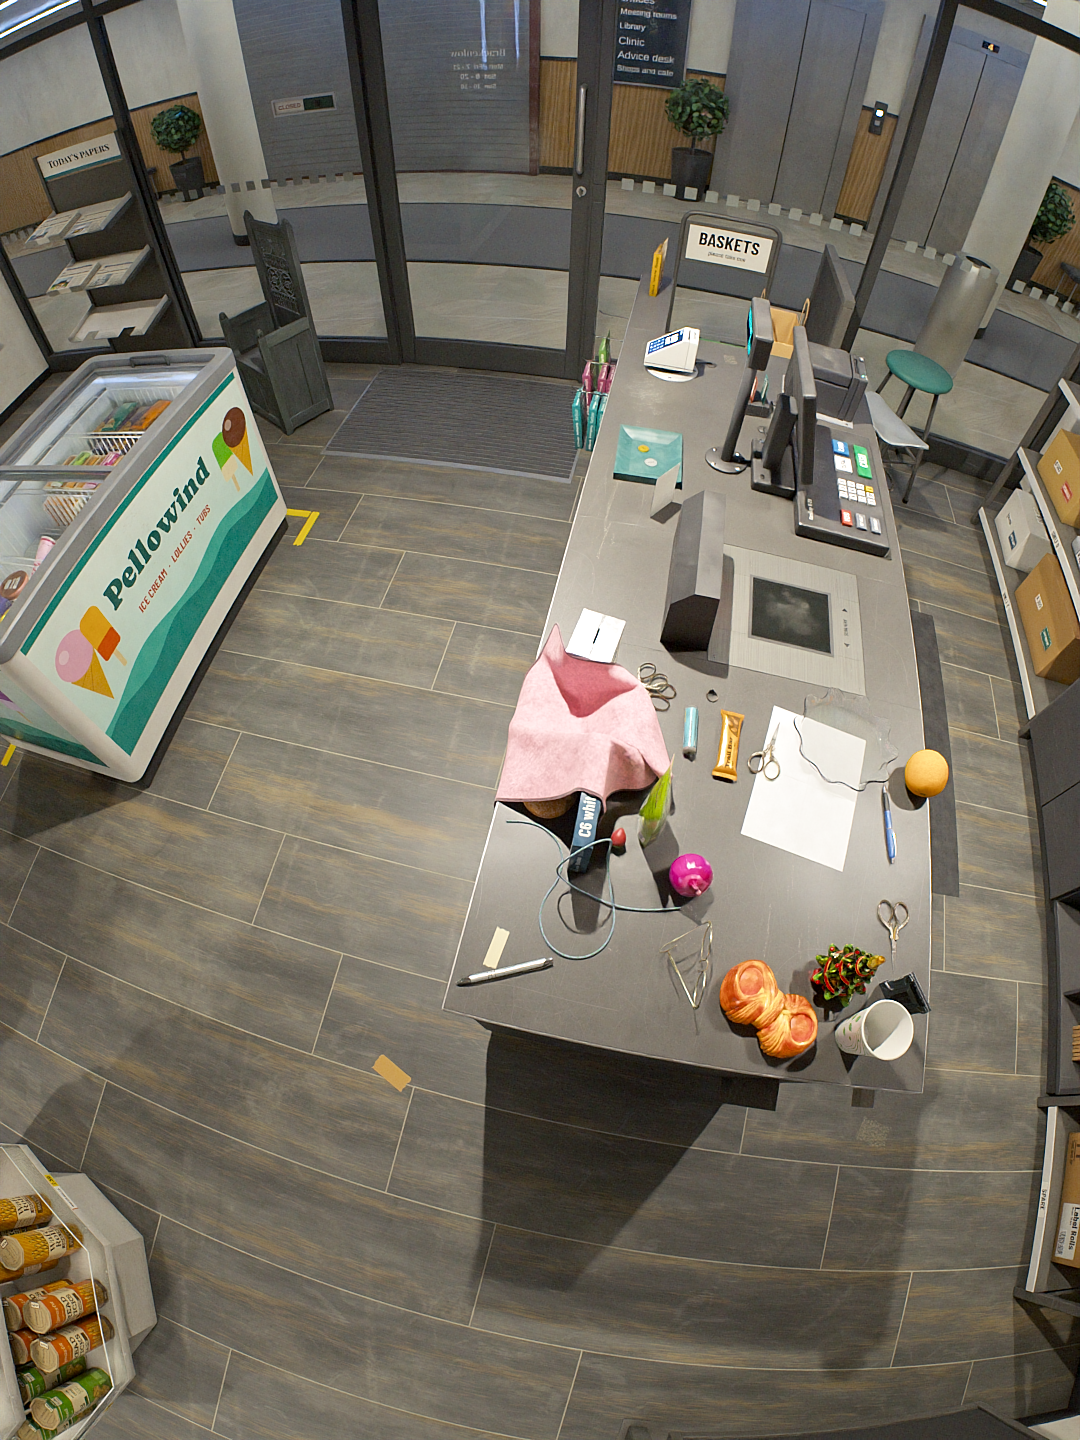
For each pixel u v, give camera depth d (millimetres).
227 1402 1142
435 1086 1603
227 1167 1477
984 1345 1143
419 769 2046
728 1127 1537
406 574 2431
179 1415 1102
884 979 857
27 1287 1001
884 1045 763
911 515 2638
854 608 1185
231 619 2319
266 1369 1205
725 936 898
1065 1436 822
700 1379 1203
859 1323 1240
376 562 2465
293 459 2799
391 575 2431
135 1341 1147
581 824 855
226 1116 1544
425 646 2269
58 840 1920
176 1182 1445
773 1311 1284
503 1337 1281
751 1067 809
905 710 1075
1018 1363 1089
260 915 1821
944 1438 854
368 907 1838
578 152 1993
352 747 2084
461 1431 1144
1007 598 2266
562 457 2757
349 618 2334
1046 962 1691
